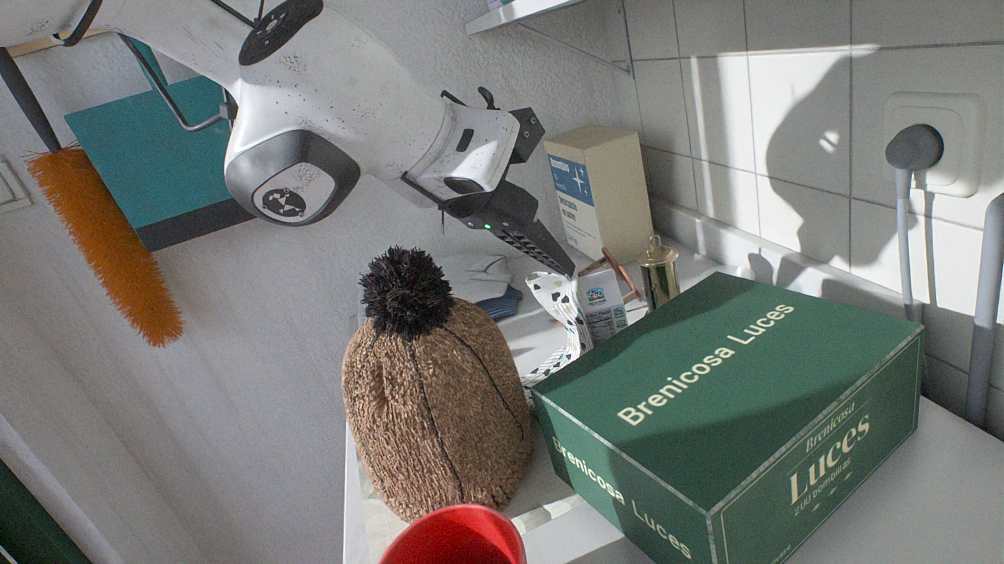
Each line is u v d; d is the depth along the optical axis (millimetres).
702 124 787
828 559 397
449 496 488
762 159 688
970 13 407
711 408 410
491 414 486
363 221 984
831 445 394
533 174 1032
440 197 454
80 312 921
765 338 467
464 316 499
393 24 883
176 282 942
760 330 479
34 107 758
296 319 1018
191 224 843
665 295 695
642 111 946
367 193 968
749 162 715
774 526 379
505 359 511
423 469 479
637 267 895
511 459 517
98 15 387
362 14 867
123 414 1001
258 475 1115
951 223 478
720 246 814
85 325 930
